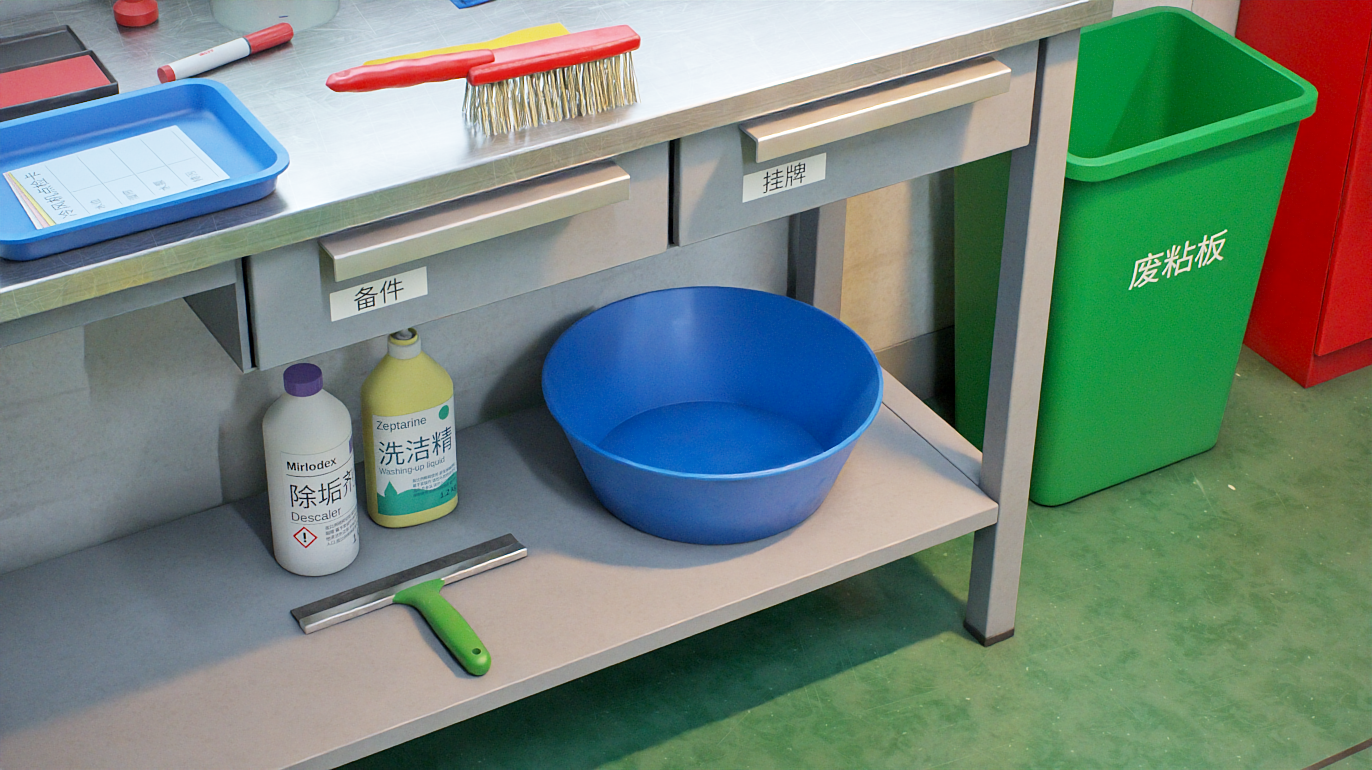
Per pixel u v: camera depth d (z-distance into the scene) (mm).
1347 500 3151
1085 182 2833
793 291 3099
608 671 2866
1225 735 2796
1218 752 2774
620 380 2902
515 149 2200
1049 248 2635
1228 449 3234
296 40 2360
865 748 2770
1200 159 2906
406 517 2737
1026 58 2484
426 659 2571
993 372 2736
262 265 2143
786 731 2790
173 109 2227
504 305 2877
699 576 2687
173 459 2746
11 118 2220
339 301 2201
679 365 2932
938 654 2900
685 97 2282
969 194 3029
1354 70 3104
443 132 2222
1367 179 3177
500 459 2851
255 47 2326
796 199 2419
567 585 2671
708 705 2822
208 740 2468
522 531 2745
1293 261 3298
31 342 2583
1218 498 3150
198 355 2696
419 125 2232
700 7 2430
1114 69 3124
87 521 2728
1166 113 3181
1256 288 3102
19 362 2587
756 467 2842
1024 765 2752
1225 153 2924
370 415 2668
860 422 2782
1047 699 2840
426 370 2664
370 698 2522
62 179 2126
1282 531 3097
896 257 3162
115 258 2045
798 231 3054
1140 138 3201
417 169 2169
